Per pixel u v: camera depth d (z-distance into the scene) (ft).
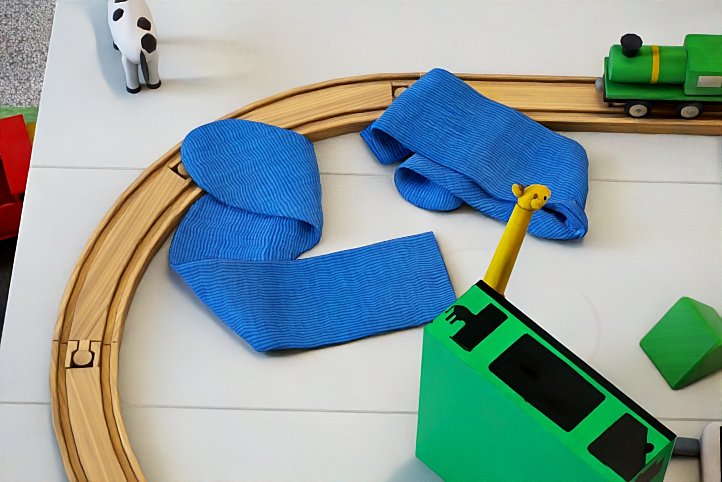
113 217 3.912
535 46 4.243
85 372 3.676
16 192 5.570
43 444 3.625
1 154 5.652
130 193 3.945
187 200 3.928
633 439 3.127
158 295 3.833
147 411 3.671
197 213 3.928
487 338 3.242
